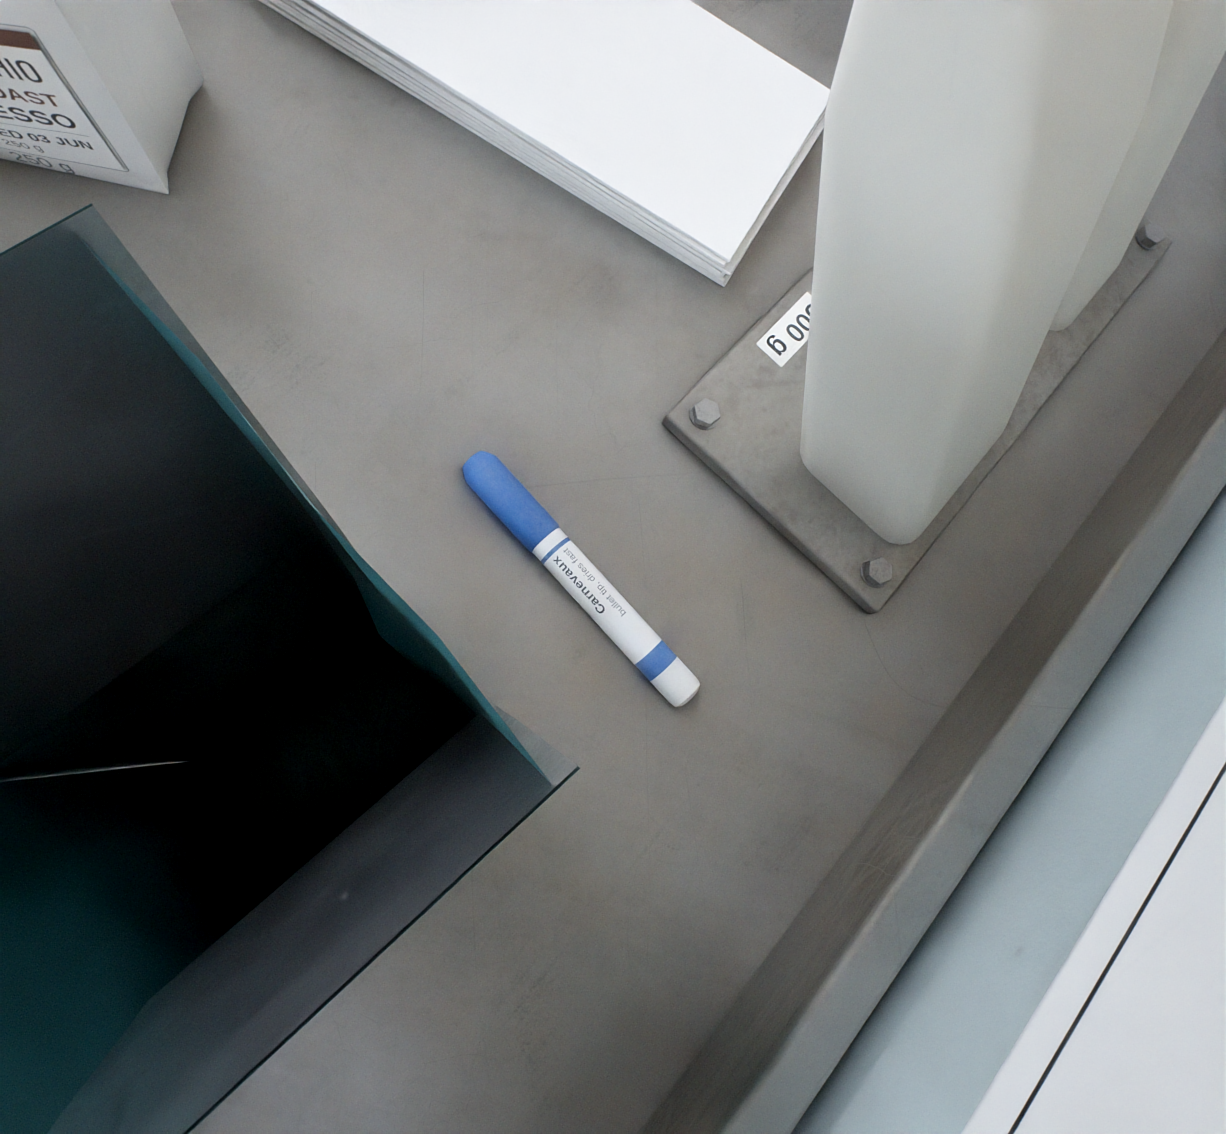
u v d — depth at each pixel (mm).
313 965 94
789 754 330
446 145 362
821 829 326
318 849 290
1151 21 208
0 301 91
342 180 350
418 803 143
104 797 203
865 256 236
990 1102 163
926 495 316
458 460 332
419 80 351
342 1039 280
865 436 301
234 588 177
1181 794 184
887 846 299
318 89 357
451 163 361
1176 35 269
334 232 344
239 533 160
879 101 197
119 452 121
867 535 347
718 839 318
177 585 160
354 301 339
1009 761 293
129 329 106
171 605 165
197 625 179
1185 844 172
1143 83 224
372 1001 284
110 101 283
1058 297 291
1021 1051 166
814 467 343
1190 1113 131
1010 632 352
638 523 340
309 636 257
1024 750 295
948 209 205
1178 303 418
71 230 90
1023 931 256
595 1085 291
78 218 90
